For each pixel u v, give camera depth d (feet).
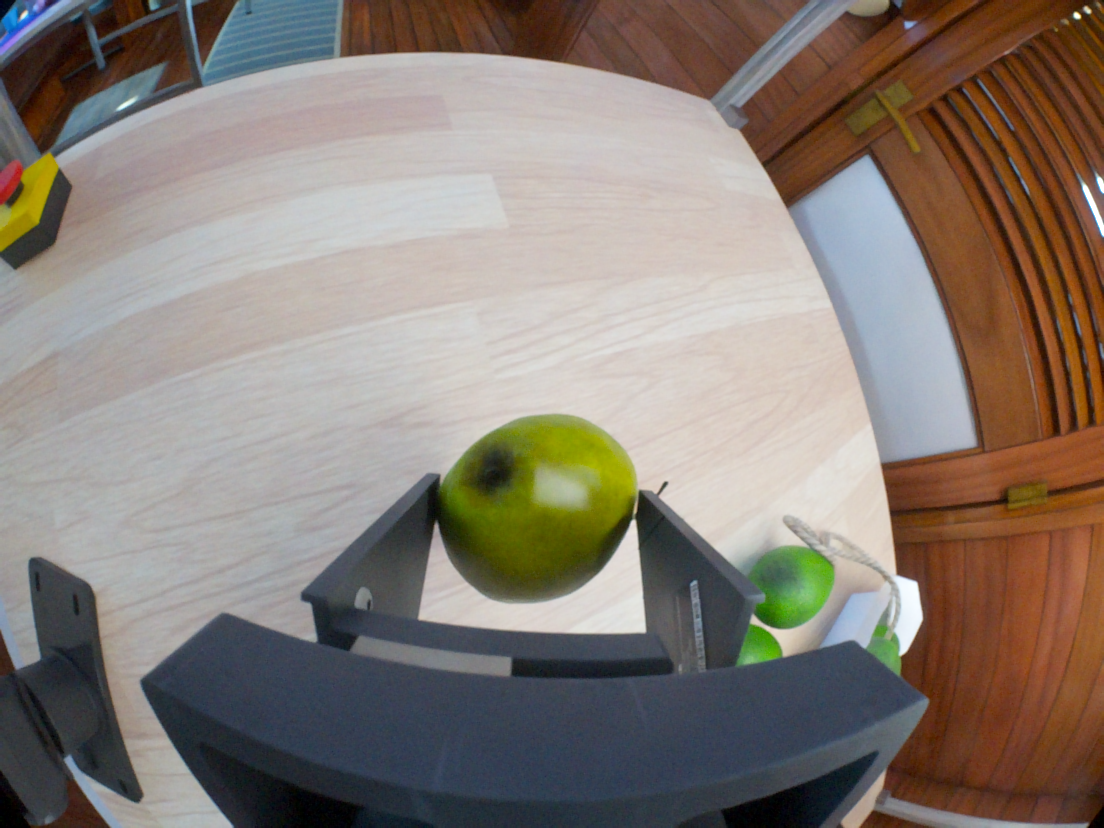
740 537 0.980
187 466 0.529
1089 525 0.596
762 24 1.532
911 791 1.186
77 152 0.390
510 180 0.939
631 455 0.898
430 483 0.371
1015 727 0.667
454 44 4.466
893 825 0.987
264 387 0.625
